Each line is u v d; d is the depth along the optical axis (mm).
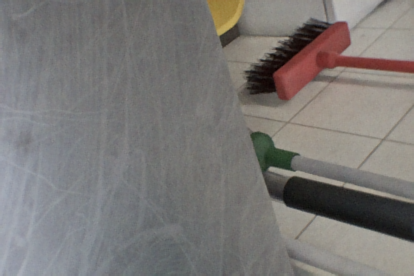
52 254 186
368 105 1059
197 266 236
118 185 200
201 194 230
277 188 516
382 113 1023
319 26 1225
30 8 167
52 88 176
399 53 1191
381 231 448
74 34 179
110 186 198
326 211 478
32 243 180
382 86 1101
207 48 220
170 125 213
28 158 174
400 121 986
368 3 1381
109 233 201
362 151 947
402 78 1103
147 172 209
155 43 202
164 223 219
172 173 217
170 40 206
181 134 218
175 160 217
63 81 179
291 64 1110
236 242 251
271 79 1130
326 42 1160
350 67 1103
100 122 191
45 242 183
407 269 714
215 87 226
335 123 1042
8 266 175
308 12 1347
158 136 210
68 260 190
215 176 235
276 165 895
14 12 164
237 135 240
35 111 173
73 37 179
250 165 249
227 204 243
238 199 247
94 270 199
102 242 199
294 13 1377
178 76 212
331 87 1158
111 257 203
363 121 1020
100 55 187
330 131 1025
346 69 1203
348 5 1322
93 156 191
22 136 172
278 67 1130
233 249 250
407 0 1407
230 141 238
